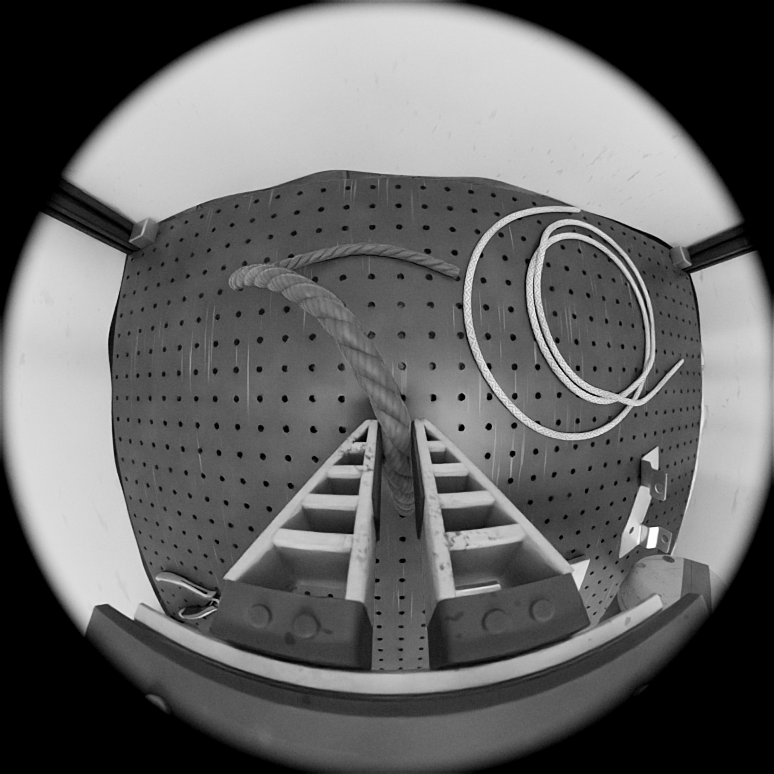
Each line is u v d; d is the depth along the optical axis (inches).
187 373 8.76
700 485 8.48
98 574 5.38
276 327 8.78
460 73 3.66
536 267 8.48
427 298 8.81
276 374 8.80
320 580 2.24
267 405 8.81
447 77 3.87
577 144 5.26
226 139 5.35
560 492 8.96
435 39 2.54
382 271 8.79
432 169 8.30
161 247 8.65
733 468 5.97
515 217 8.57
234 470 8.83
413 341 8.83
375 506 2.50
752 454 4.64
